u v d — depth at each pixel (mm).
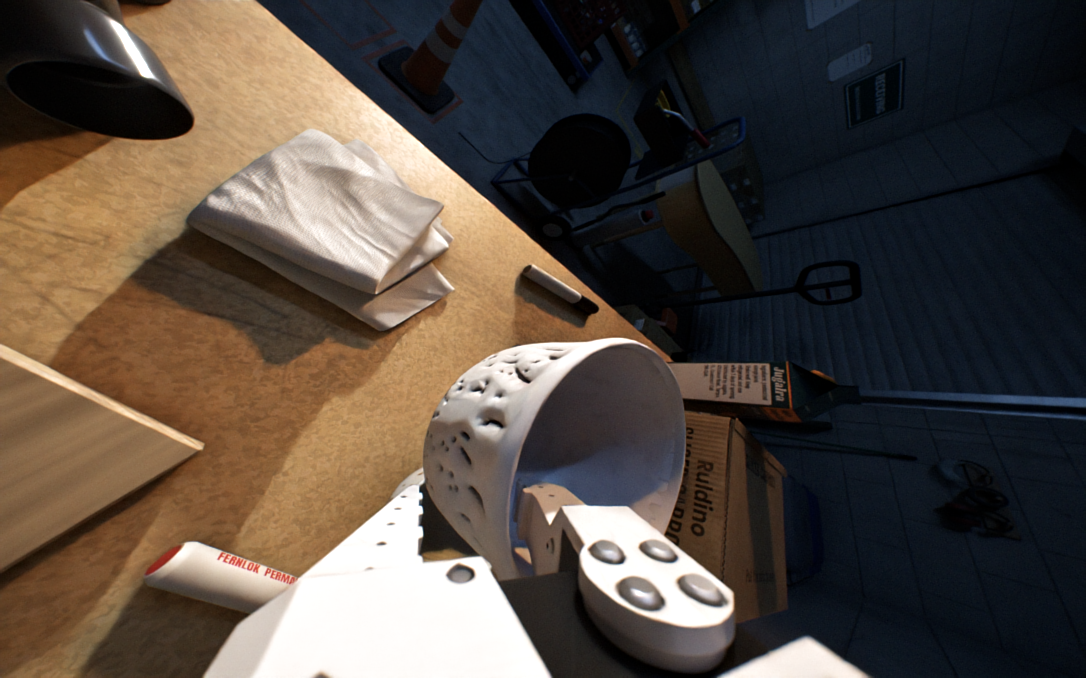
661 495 146
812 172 3782
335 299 190
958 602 1437
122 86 125
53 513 114
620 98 2848
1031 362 1748
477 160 1497
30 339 123
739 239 1953
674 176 1607
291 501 171
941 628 1391
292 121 198
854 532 1760
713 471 337
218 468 154
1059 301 1834
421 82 1266
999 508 1520
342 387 196
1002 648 1311
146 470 130
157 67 111
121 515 132
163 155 156
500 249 309
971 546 1509
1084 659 1205
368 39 1190
